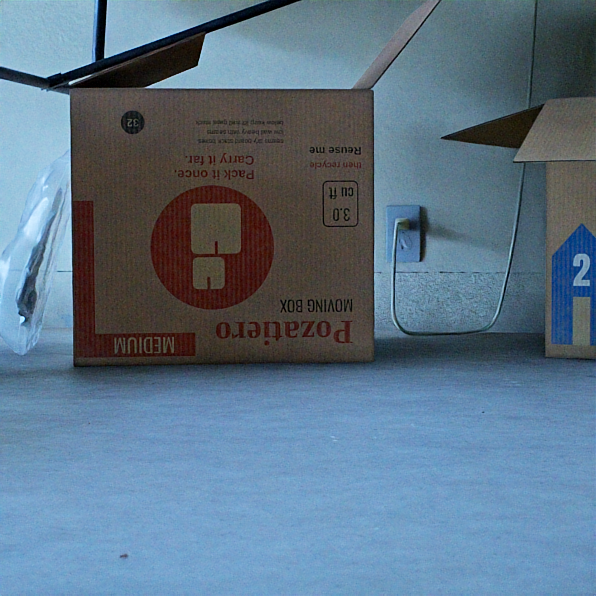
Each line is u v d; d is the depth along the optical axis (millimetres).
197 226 2155
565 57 2710
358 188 2175
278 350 2177
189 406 1678
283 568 890
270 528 1007
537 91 2726
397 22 2777
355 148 2170
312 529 1003
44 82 2408
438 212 2782
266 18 2835
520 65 2730
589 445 1370
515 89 2735
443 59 2762
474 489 1149
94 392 1823
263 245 2165
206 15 2862
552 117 2175
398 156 2793
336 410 1635
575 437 1421
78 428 1503
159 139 2140
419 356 2284
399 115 2787
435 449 1351
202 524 1021
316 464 1271
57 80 2430
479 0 2740
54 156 2952
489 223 2761
